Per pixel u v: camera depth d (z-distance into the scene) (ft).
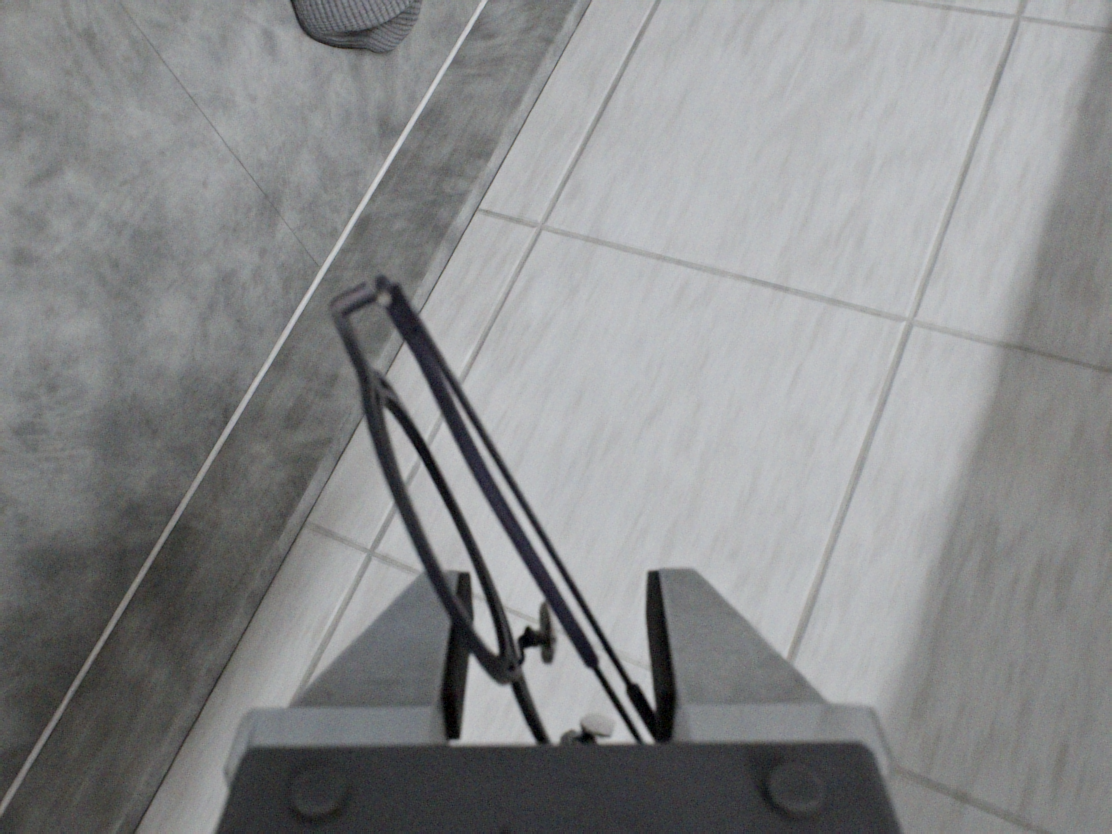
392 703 0.441
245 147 1.460
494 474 1.531
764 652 0.470
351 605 1.486
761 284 1.576
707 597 0.510
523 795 0.340
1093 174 1.536
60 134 1.173
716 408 1.500
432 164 1.777
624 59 1.846
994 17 1.707
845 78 1.718
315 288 1.705
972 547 1.332
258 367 1.645
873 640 1.307
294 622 1.494
